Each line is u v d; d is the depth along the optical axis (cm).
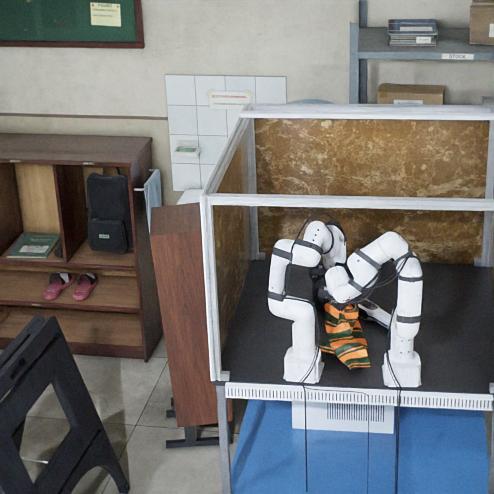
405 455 411.8
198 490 432.4
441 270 441.8
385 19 468.9
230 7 479.8
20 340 390.4
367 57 431.3
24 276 552.7
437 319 403.2
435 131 424.6
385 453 413.4
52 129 522.6
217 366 365.6
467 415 435.4
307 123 430.8
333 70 483.1
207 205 340.9
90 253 521.5
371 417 423.5
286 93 492.0
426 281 432.9
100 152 495.2
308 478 400.6
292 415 428.5
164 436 468.3
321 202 334.8
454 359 375.9
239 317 410.2
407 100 464.0
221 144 508.3
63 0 491.9
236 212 412.0
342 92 486.7
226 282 392.5
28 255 518.8
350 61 432.9
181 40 490.8
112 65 502.4
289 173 441.2
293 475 402.7
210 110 501.9
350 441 421.6
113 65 502.3
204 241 345.9
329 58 481.1
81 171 525.8
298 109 426.5
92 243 515.1
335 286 347.1
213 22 484.3
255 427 432.8
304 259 354.5
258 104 429.3
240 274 426.5
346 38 475.8
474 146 424.9
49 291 529.5
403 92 463.1
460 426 428.4
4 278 551.3
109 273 550.1
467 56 423.4
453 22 463.8
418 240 445.7
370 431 426.5
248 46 485.9
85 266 510.2
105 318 553.1
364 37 452.8
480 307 410.8
